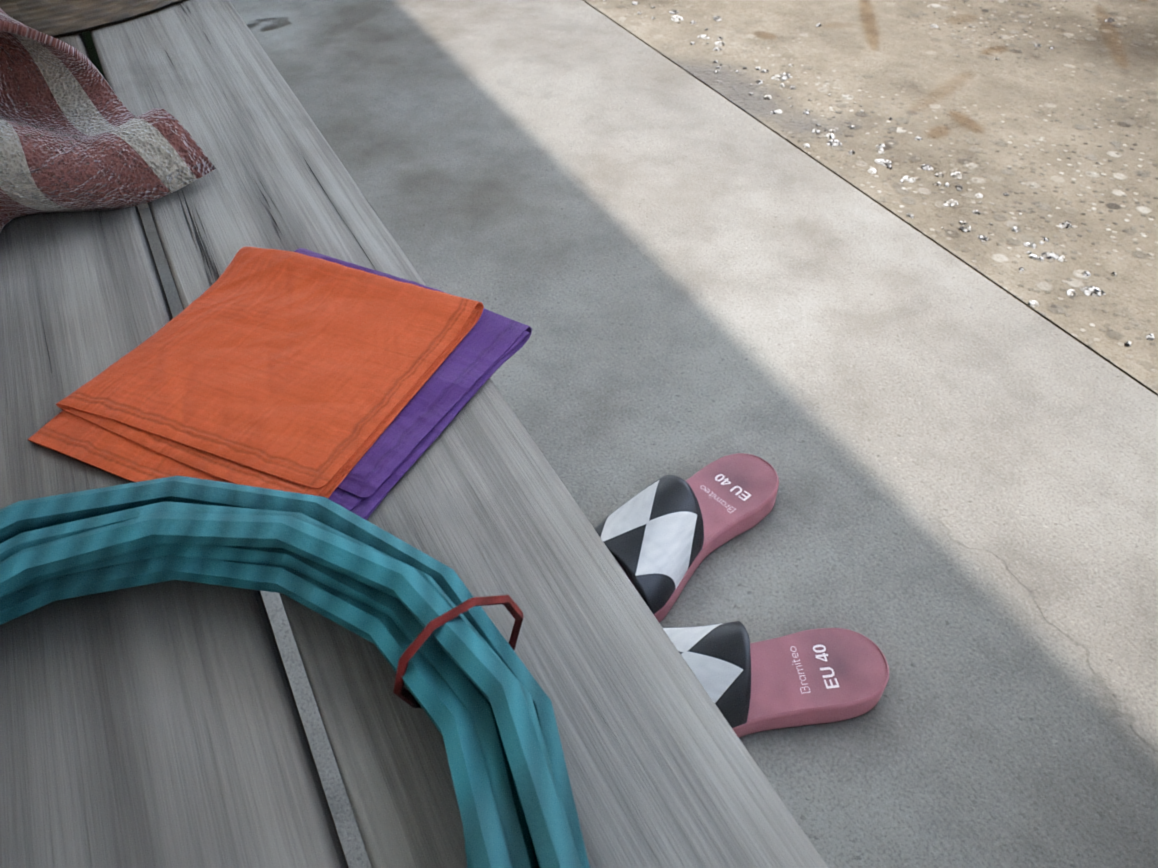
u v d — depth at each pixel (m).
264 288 0.408
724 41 1.743
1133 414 0.977
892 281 1.164
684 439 0.966
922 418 0.980
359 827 0.245
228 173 0.505
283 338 0.382
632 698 0.268
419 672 0.241
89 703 0.271
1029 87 1.566
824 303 1.133
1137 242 1.215
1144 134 1.433
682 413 0.995
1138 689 0.744
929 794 0.686
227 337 0.384
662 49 1.722
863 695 0.715
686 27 1.799
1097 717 0.727
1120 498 0.892
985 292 1.142
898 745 0.714
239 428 0.343
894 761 0.705
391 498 0.327
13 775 0.255
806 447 0.953
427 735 0.261
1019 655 0.770
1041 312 1.110
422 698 0.237
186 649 0.284
